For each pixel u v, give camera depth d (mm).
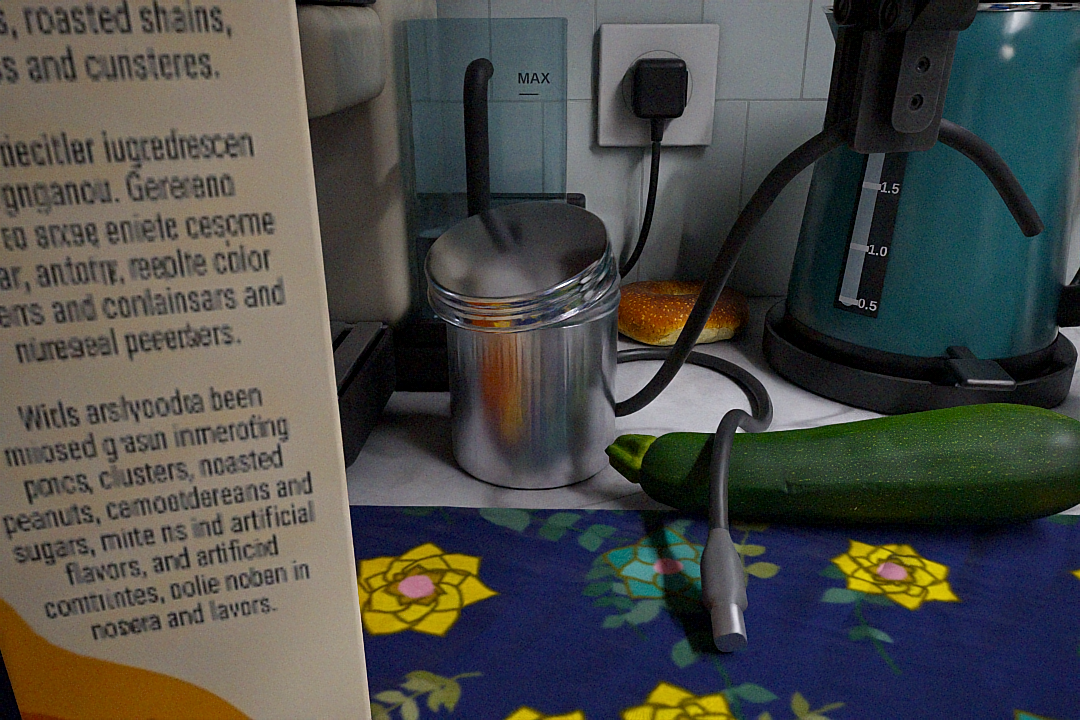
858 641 300
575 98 620
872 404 475
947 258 447
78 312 133
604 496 395
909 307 460
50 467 141
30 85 120
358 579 336
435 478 412
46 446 140
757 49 603
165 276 135
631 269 668
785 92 614
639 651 297
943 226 444
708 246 659
